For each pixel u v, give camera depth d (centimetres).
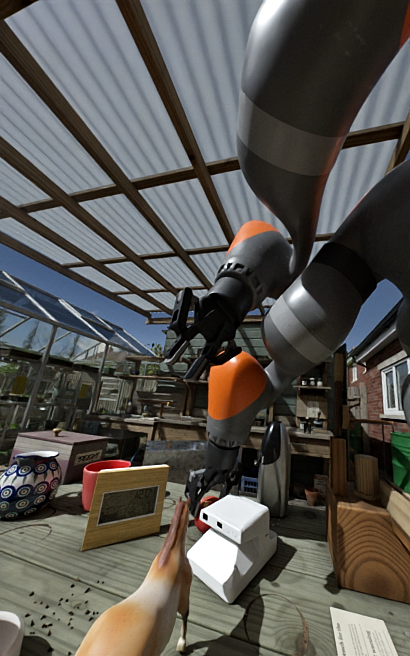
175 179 104.4
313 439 164.1
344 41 15.0
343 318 27.6
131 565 33.1
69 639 22.1
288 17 15.3
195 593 29.1
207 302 29.0
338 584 32.0
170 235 140.1
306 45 15.6
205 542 34.5
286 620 26.3
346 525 33.6
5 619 20.2
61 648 21.2
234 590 28.3
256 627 25.1
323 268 28.7
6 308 163.8
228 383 37.1
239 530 31.3
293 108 18.3
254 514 35.6
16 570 30.0
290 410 229.6
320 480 187.8
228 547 32.6
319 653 22.8
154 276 187.0
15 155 93.7
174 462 84.5
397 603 29.9
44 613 24.5
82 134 82.3
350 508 34.2
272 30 16.3
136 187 109.8
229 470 45.6
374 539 32.4
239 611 27.0
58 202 113.4
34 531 38.9
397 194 20.4
